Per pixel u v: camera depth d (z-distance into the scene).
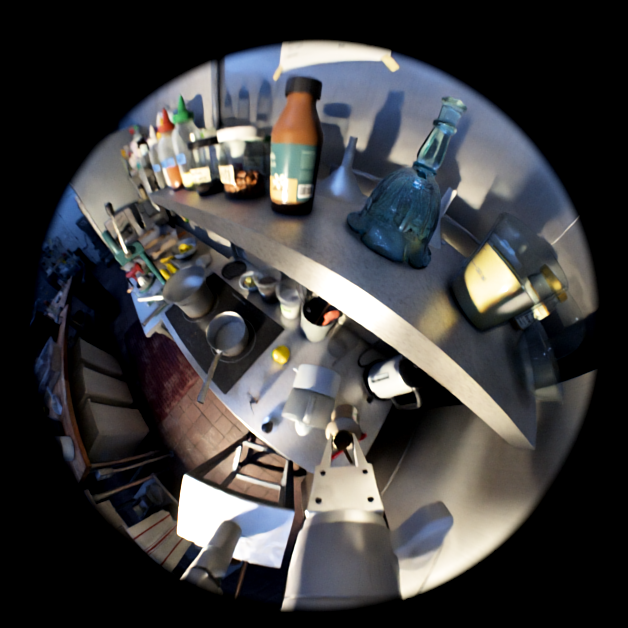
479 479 0.128
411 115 0.099
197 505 0.240
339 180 0.185
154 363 1.156
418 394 0.388
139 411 0.822
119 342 1.118
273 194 0.131
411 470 0.321
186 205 0.161
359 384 0.584
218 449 0.967
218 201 0.164
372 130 0.164
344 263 0.118
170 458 0.781
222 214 0.141
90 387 0.400
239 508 0.279
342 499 0.079
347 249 0.129
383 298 0.106
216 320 0.546
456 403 0.621
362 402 0.550
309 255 0.116
